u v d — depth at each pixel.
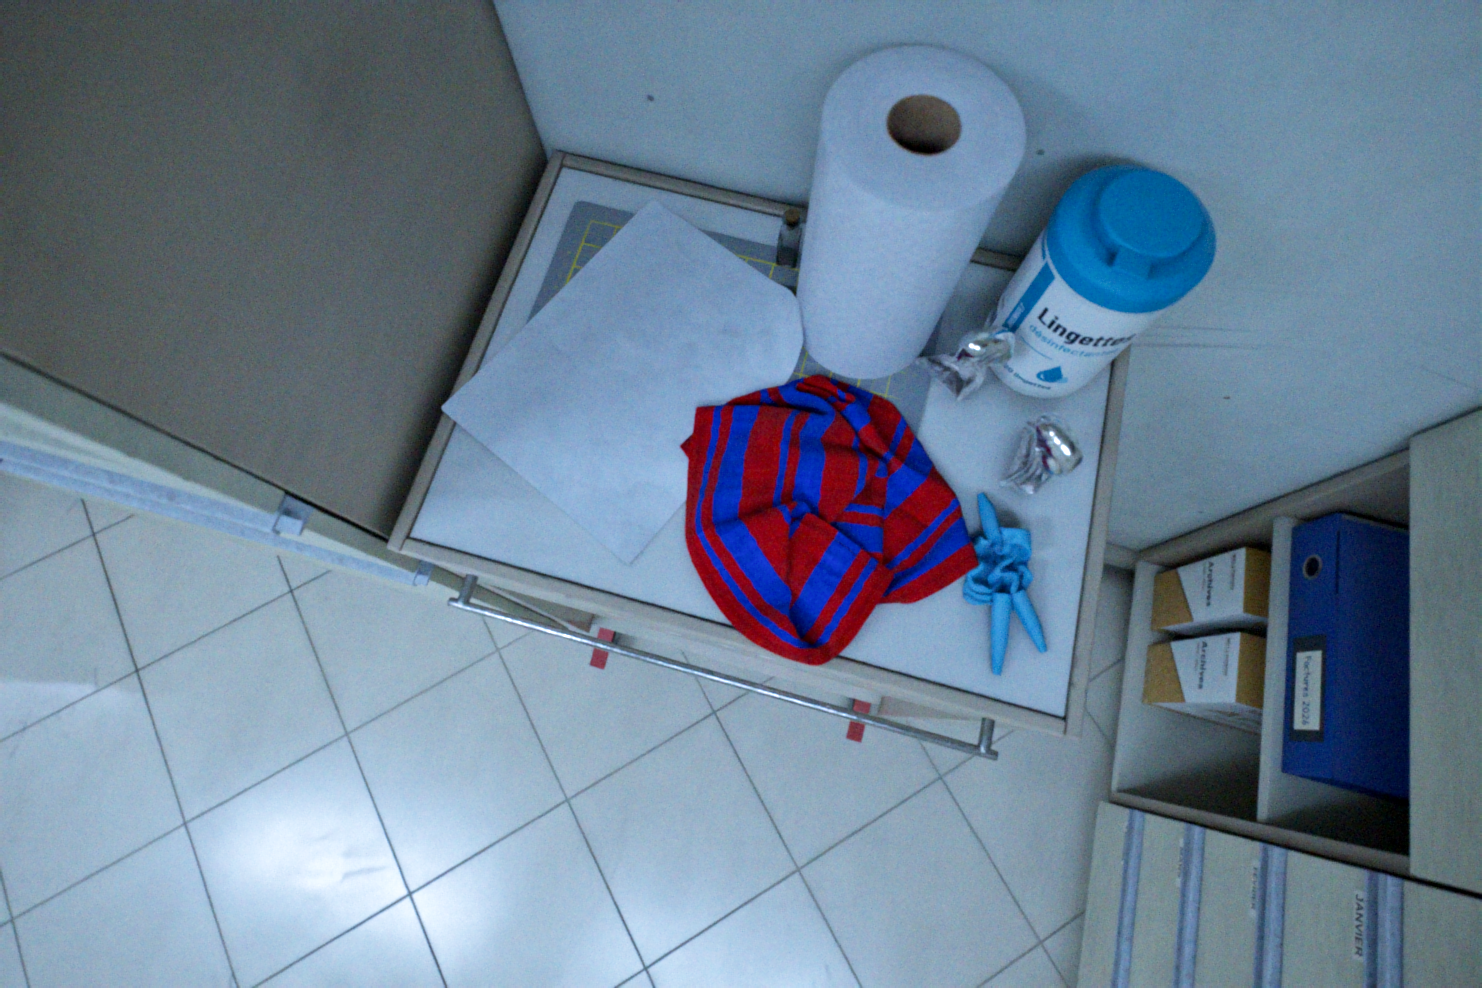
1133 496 1.135
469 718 1.358
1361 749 0.838
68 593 1.422
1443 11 0.410
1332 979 0.710
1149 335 0.751
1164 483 1.064
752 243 0.690
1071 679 0.575
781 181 0.683
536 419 0.636
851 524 0.600
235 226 0.393
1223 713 1.130
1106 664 1.393
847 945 1.252
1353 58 0.446
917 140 0.489
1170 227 0.477
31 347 0.308
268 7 0.378
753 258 0.685
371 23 0.453
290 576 1.434
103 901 1.266
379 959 1.242
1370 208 0.541
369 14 0.449
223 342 0.405
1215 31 0.452
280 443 0.469
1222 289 0.661
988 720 0.639
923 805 1.318
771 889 1.276
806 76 0.565
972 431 0.638
